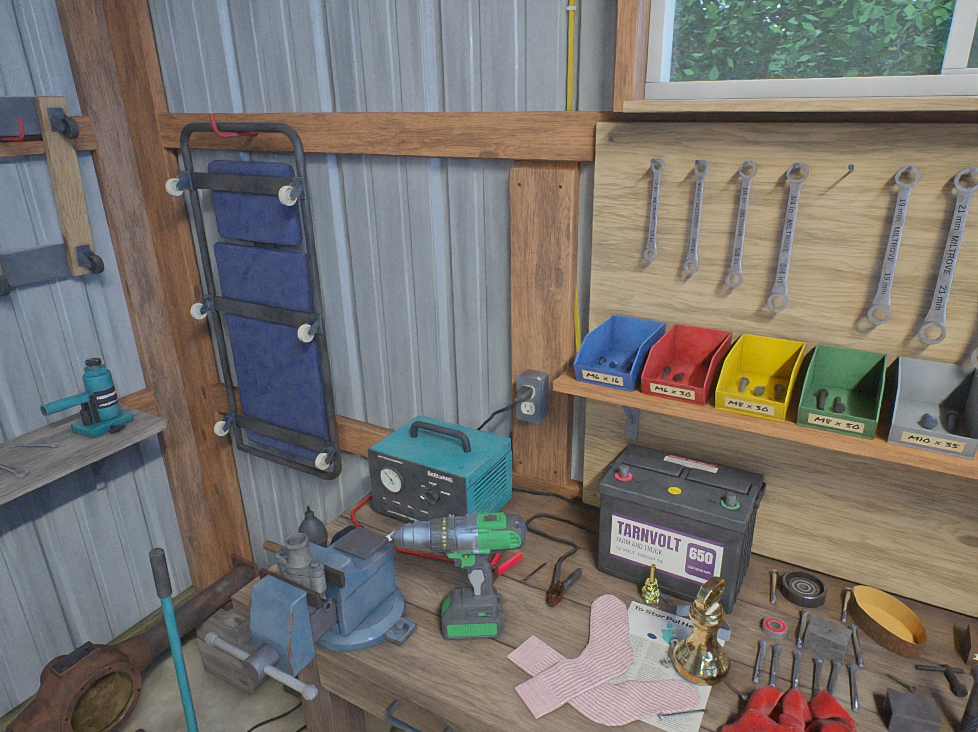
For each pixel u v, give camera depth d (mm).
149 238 2007
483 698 1034
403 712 1199
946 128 957
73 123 1647
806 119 1054
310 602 1018
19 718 1627
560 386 1197
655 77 1149
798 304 1138
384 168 1542
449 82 1386
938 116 970
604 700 1021
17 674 1932
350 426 1846
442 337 1633
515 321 1458
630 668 1082
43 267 1763
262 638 1028
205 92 1748
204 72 1728
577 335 1418
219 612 2091
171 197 1901
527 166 1345
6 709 1922
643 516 1207
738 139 1098
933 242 1011
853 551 1234
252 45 1616
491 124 1328
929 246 1016
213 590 2056
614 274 1287
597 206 1259
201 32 1688
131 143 1911
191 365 2132
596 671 1068
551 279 1378
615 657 1098
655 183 1169
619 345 1324
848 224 1060
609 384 1167
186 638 2368
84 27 1751
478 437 1473
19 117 1622
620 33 1102
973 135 945
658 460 1289
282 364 1805
